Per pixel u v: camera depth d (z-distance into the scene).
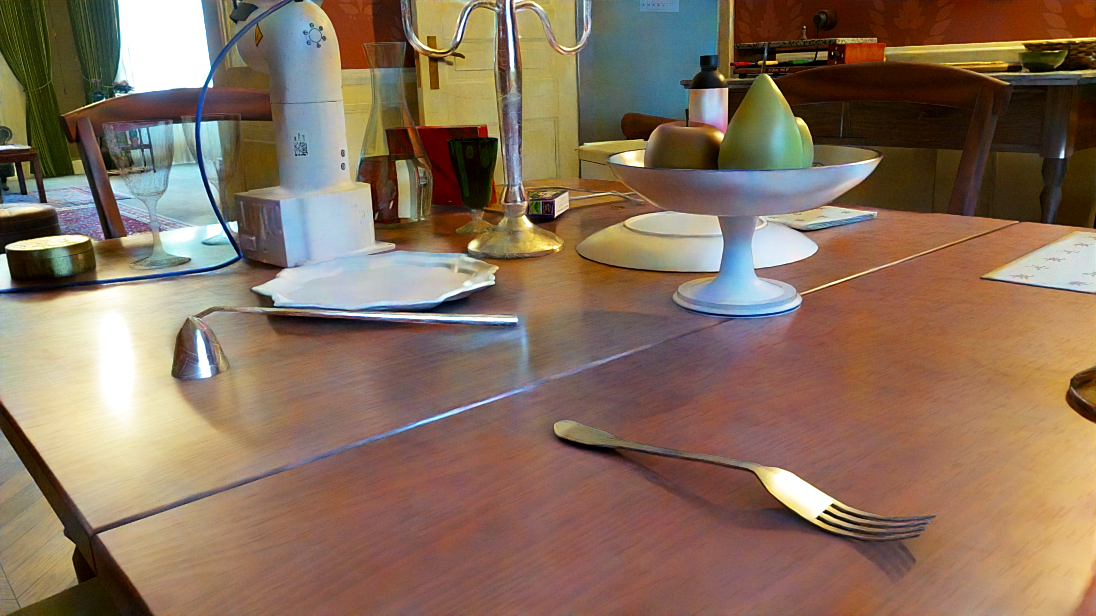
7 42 8.969
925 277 0.800
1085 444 0.449
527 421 0.505
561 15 3.789
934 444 0.456
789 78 1.479
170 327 0.729
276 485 0.437
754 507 0.398
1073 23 2.389
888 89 1.354
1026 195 2.574
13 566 1.775
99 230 5.839
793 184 0.615
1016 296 0.726
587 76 4.017
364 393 0.560
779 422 0.491
